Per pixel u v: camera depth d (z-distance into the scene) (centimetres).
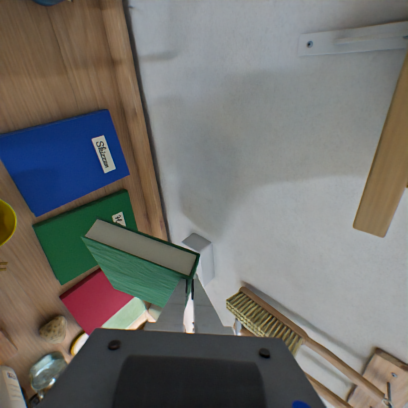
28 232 48.4
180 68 43.4
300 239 41.4
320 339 48.5
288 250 44.3
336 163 32.1
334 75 28.1
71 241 53.4
